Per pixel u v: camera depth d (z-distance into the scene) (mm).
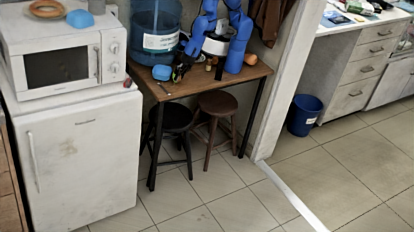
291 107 3254
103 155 1840
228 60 2156
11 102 1571
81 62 1616
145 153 2632
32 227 1979
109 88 1744
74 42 1535
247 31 2036
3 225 1803
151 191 2384
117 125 1772
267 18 2032
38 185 1670
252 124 2550
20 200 1767
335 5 2663
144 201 2323
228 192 2478
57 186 1798
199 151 2728
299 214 2428
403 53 3087
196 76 2112
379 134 3211
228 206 2390
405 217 2543
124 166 1970
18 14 1591
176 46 2102
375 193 2674
